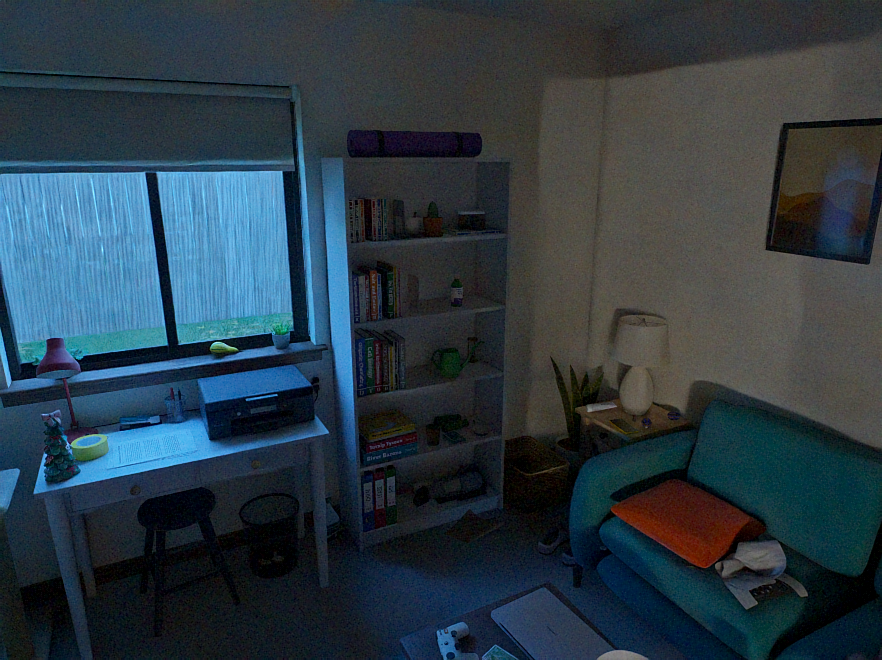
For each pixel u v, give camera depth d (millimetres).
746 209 2586
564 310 3488
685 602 2039
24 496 2433
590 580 2671
